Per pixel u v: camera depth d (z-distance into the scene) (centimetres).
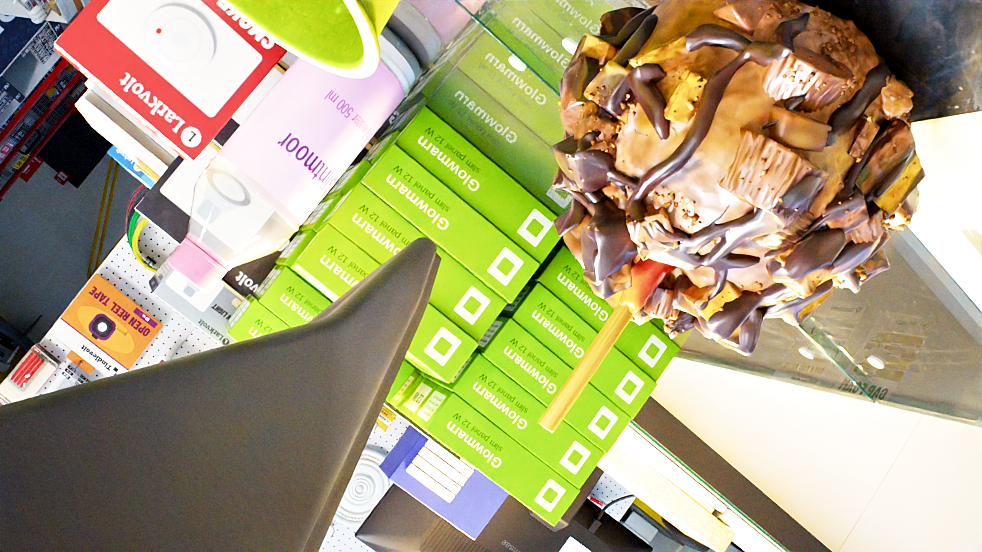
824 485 146.7
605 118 29.3
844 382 60.3
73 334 253.8
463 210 66.3
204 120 65.0
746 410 141.2
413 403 78.0
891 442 151.0
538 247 67.7
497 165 70.9
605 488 317.7
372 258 65.0
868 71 27.6
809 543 142.7
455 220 66.1
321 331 6.5
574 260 74.0
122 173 668.6
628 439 135.8
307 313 75.0
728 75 27.2
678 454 134.3
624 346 75.6
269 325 74.4
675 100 27.5
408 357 71.0
